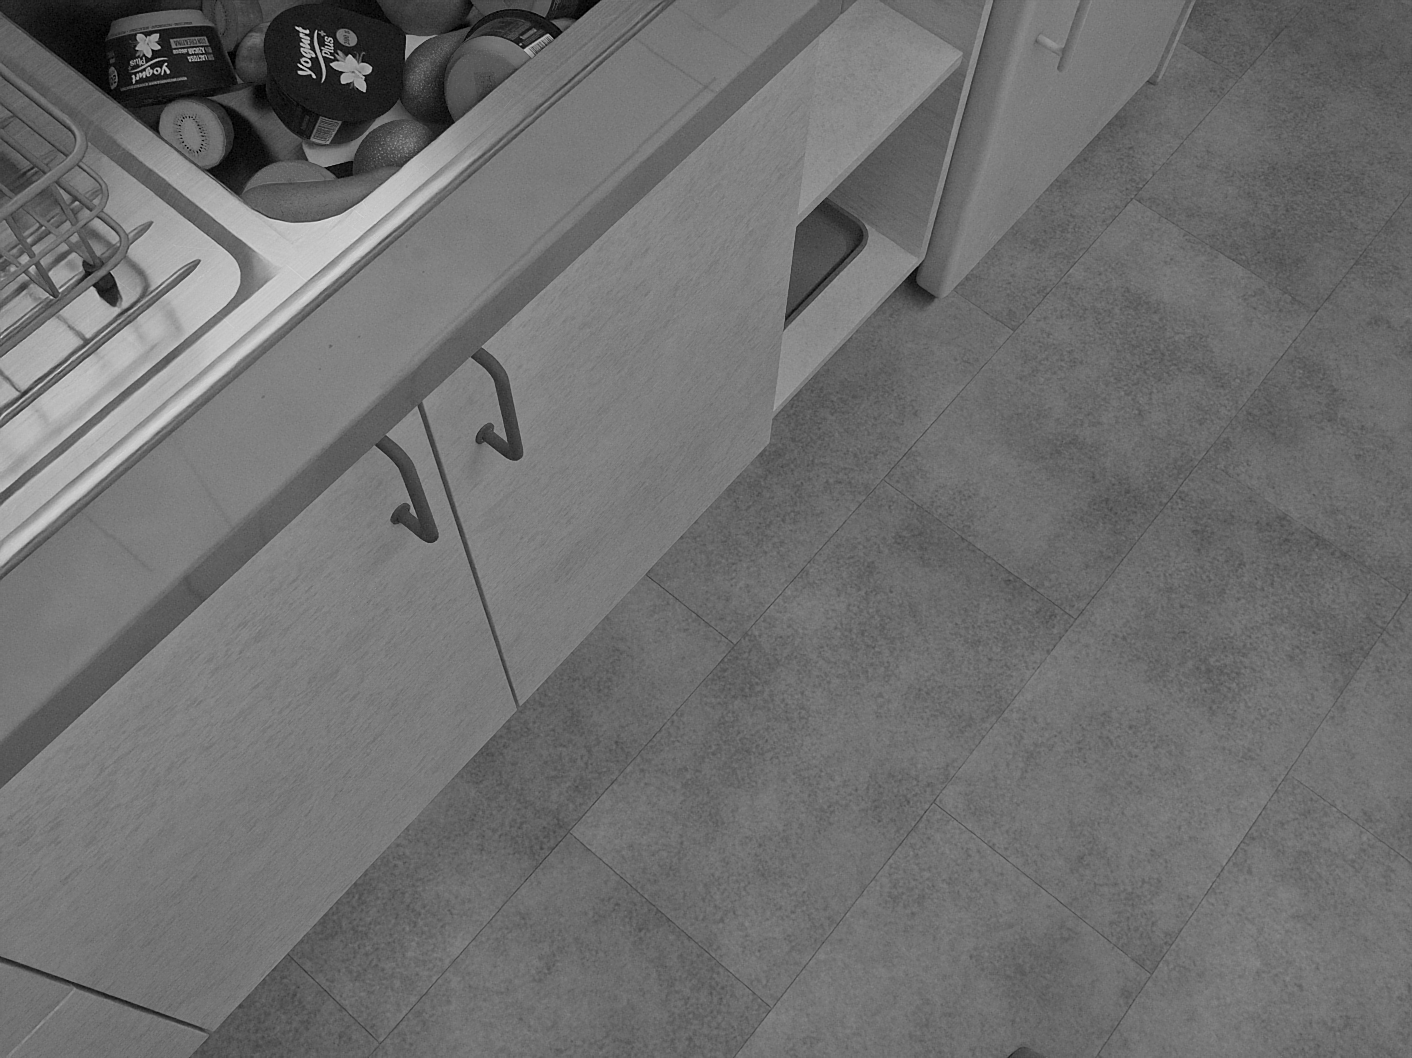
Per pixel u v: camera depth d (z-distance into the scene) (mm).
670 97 946
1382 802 1681
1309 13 2224
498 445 1067
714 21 975
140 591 785
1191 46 2189
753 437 1661
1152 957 1598
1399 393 1927
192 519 804
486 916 1601
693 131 955
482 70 1018
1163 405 1910
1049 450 1877
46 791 891
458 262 884
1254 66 2174
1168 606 1784
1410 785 1691
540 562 1347
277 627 1003
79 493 805
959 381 1920
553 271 918
